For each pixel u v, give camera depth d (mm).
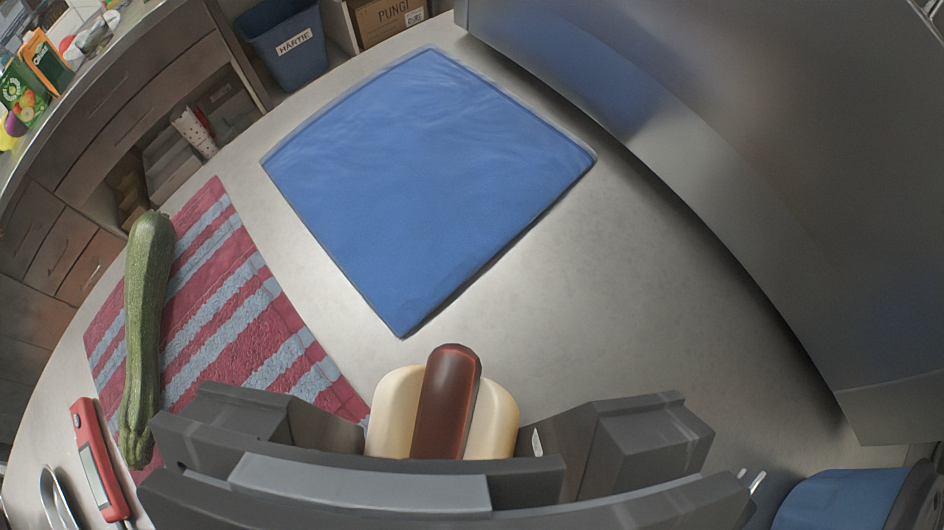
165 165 953
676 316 192
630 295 197
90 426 136
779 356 181
